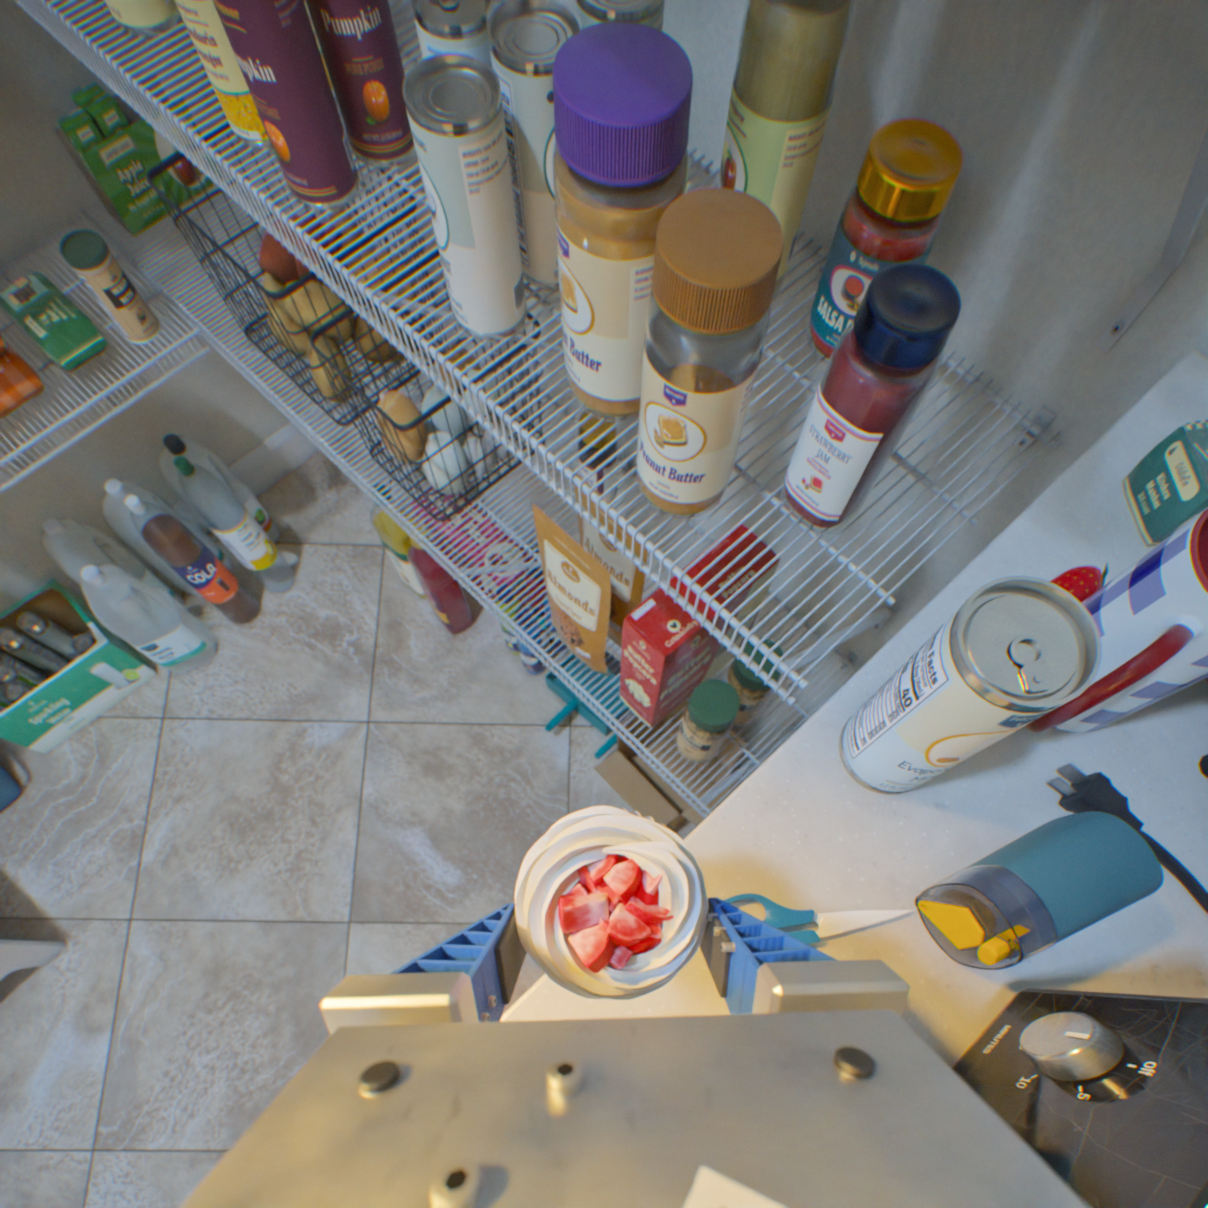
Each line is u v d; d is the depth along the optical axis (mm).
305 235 450
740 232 272
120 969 1159
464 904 1199
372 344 786
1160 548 233
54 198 850
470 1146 59
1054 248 368
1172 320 353
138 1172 1092
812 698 904
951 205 388
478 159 337
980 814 295
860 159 406
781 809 293
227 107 442
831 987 89
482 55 364
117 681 1223
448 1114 63
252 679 1278
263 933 1178
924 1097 64
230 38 373
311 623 1306
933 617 315
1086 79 314
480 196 353
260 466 1320
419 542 815
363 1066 73
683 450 350
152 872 1196
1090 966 282
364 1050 77
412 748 1258
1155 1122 150
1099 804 281
